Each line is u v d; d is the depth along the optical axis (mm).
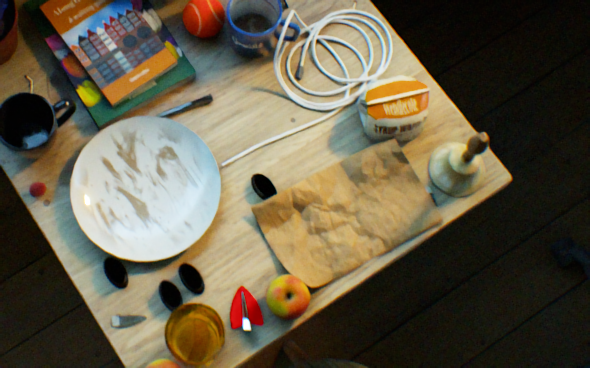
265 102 1528
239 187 1483
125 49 1527
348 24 1568
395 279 2166
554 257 2175
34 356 2127
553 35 2356
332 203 1469
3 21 1482
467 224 2204
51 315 2157
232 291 1430
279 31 1569
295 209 1458
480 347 2112
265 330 1409
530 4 2386
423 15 2382
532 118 2286
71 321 2151
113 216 1466
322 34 1565
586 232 2192
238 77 1544
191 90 1538
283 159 1496
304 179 1485
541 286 2154
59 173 1497
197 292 1426
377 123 1455
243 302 1420
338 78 1531
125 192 1479
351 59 1550
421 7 2390
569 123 2280
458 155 1430
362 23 1570
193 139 1492
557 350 2106
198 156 1485
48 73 1553
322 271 1432
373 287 2161
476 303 2144
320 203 1465
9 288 2179
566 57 2336
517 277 2161
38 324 2151
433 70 2333
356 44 1558
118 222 1462
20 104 1468
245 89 1536
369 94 1459
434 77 2329
